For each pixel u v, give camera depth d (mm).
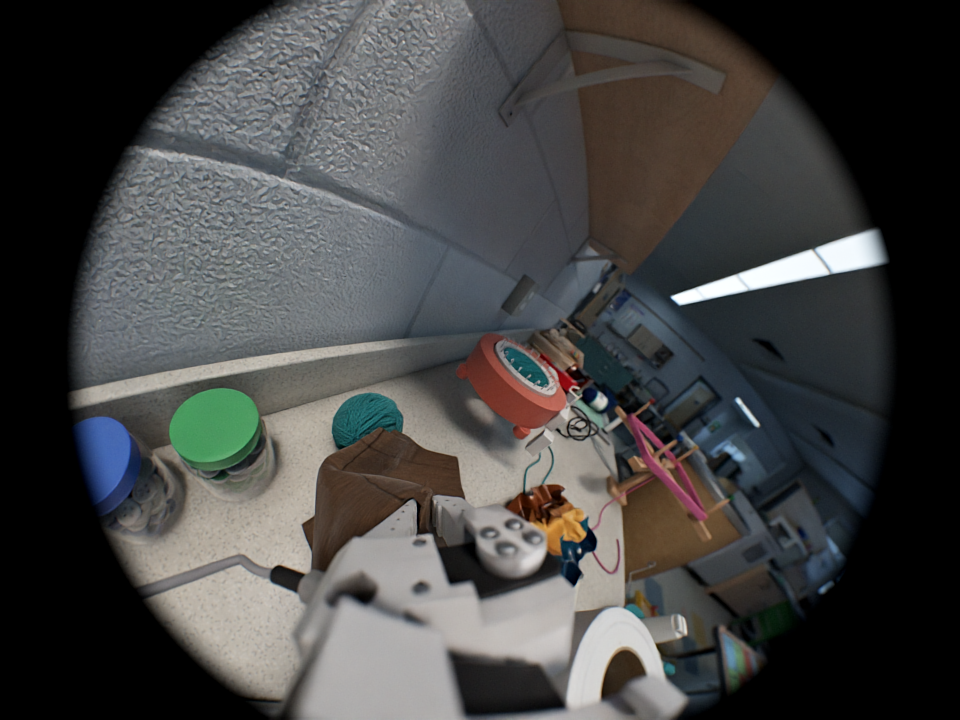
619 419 649
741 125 68
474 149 172
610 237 546
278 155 76
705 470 706
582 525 280
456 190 201
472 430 351
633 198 312
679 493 274
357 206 145
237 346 135
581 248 688
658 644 504
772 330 1611
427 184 173
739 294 1821
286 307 156
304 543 118
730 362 3464
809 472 2056
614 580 233
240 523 95
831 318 668
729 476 2684
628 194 312
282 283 139
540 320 1126
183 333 87
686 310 3672
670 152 164
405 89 92
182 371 85
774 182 553
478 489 266
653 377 4520
